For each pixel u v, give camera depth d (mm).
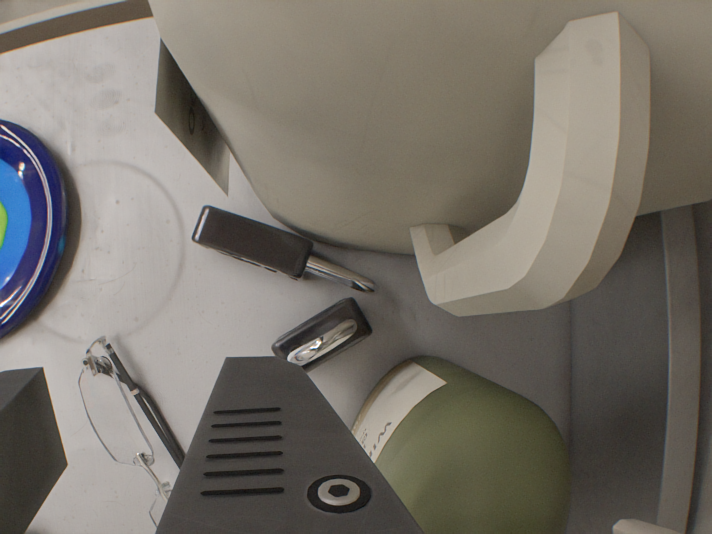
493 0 53
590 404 253
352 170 114
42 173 275
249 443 91
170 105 134
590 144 59
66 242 294
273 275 286
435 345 284
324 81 80
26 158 275
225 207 282
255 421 97
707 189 82
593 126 57
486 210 130
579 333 260
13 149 274
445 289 133
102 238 292
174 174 281
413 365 257
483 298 108
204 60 89
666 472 185
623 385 217
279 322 291
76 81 275
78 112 279
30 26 309
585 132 58
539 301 87
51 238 282
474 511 143
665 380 180
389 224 177
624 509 218
